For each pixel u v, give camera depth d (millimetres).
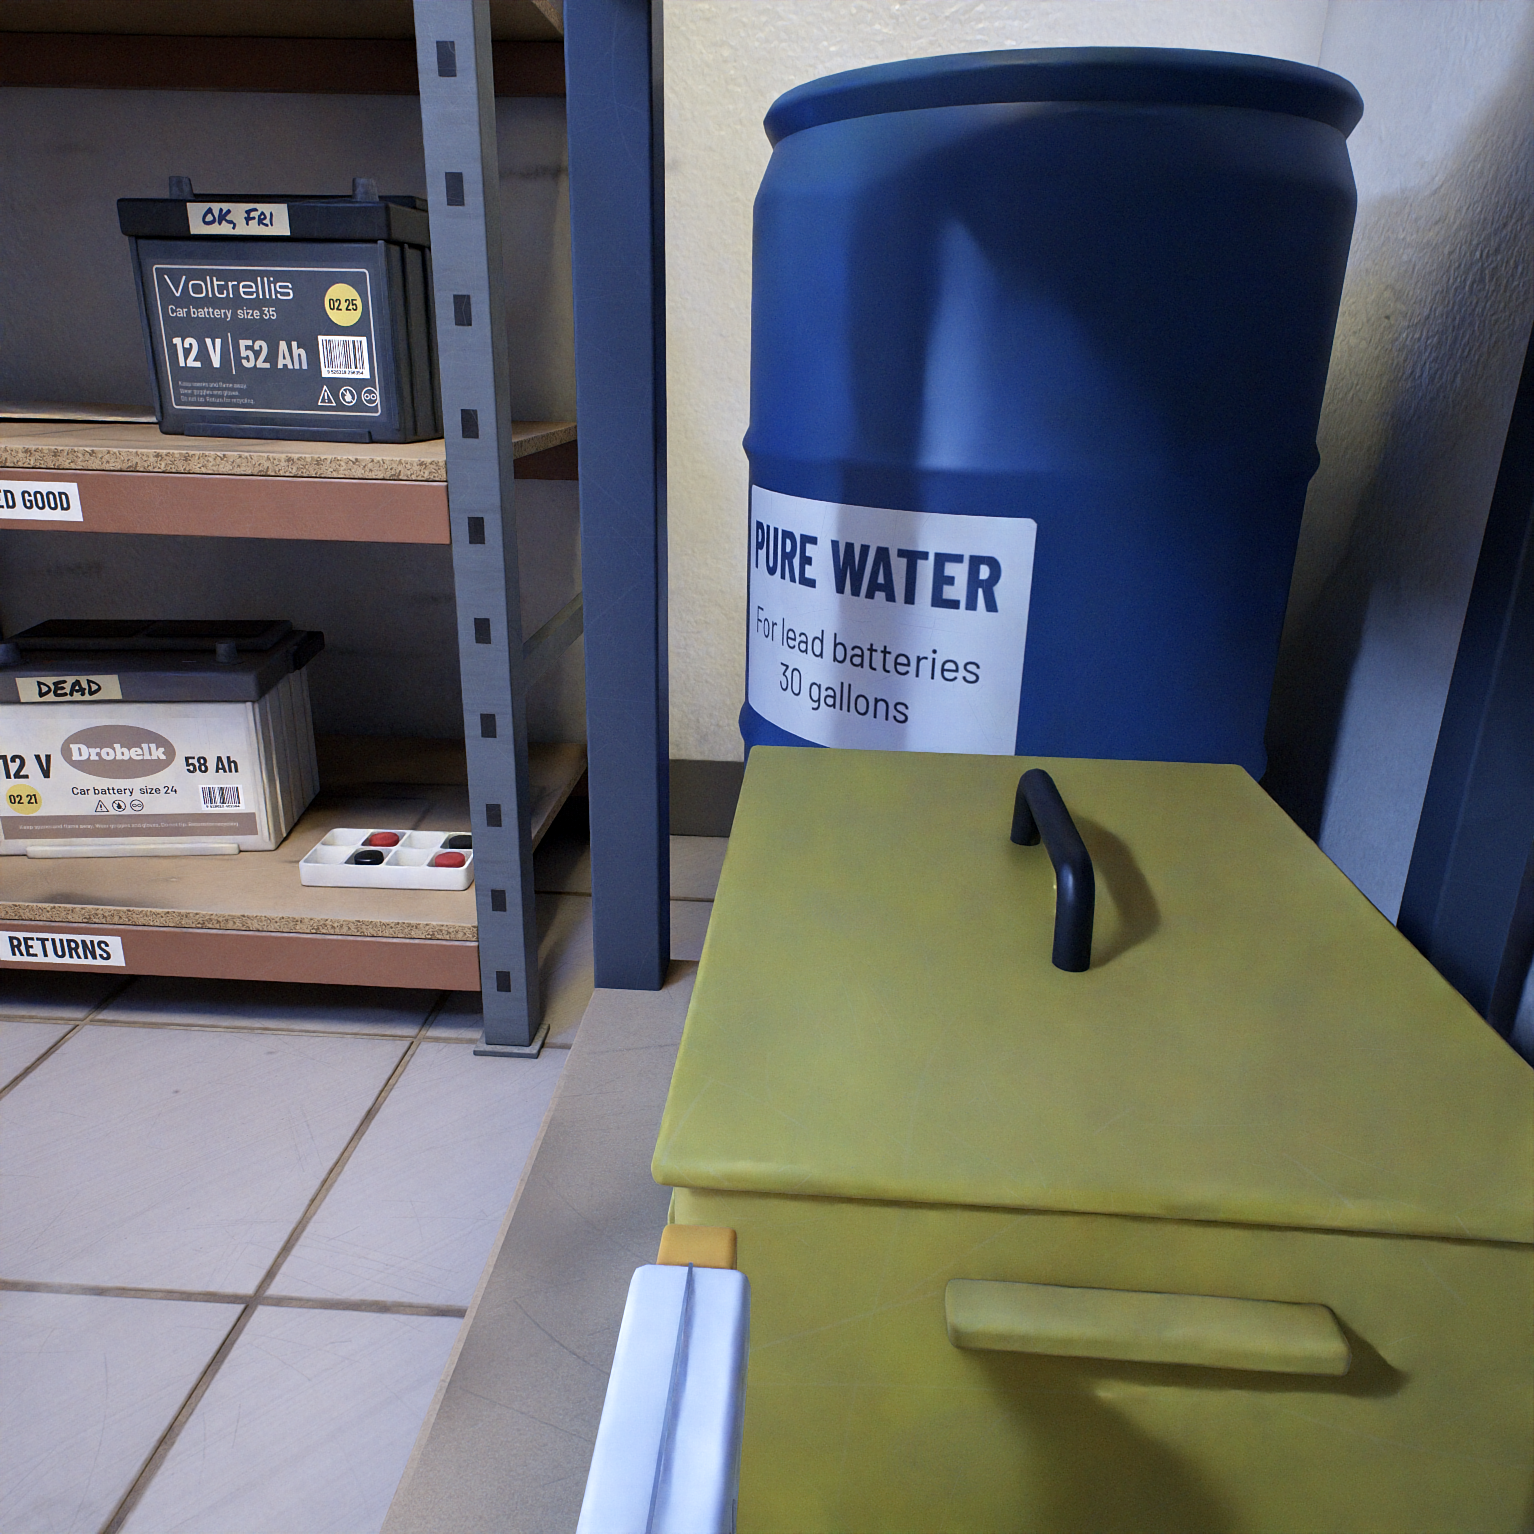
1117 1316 304
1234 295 780
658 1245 556
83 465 886
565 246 1274
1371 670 996
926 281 788
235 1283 773
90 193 1289
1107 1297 310
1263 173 760
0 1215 829
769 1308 323
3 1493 634
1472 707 690
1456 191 895
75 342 1342
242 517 887
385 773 1337
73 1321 742
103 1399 689
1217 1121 327
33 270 1320
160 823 1105
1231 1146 317
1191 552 834
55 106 1263
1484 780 691
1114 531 815
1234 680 899
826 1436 337
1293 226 786
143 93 1253
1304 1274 308
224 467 879
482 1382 481
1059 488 802
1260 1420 325
